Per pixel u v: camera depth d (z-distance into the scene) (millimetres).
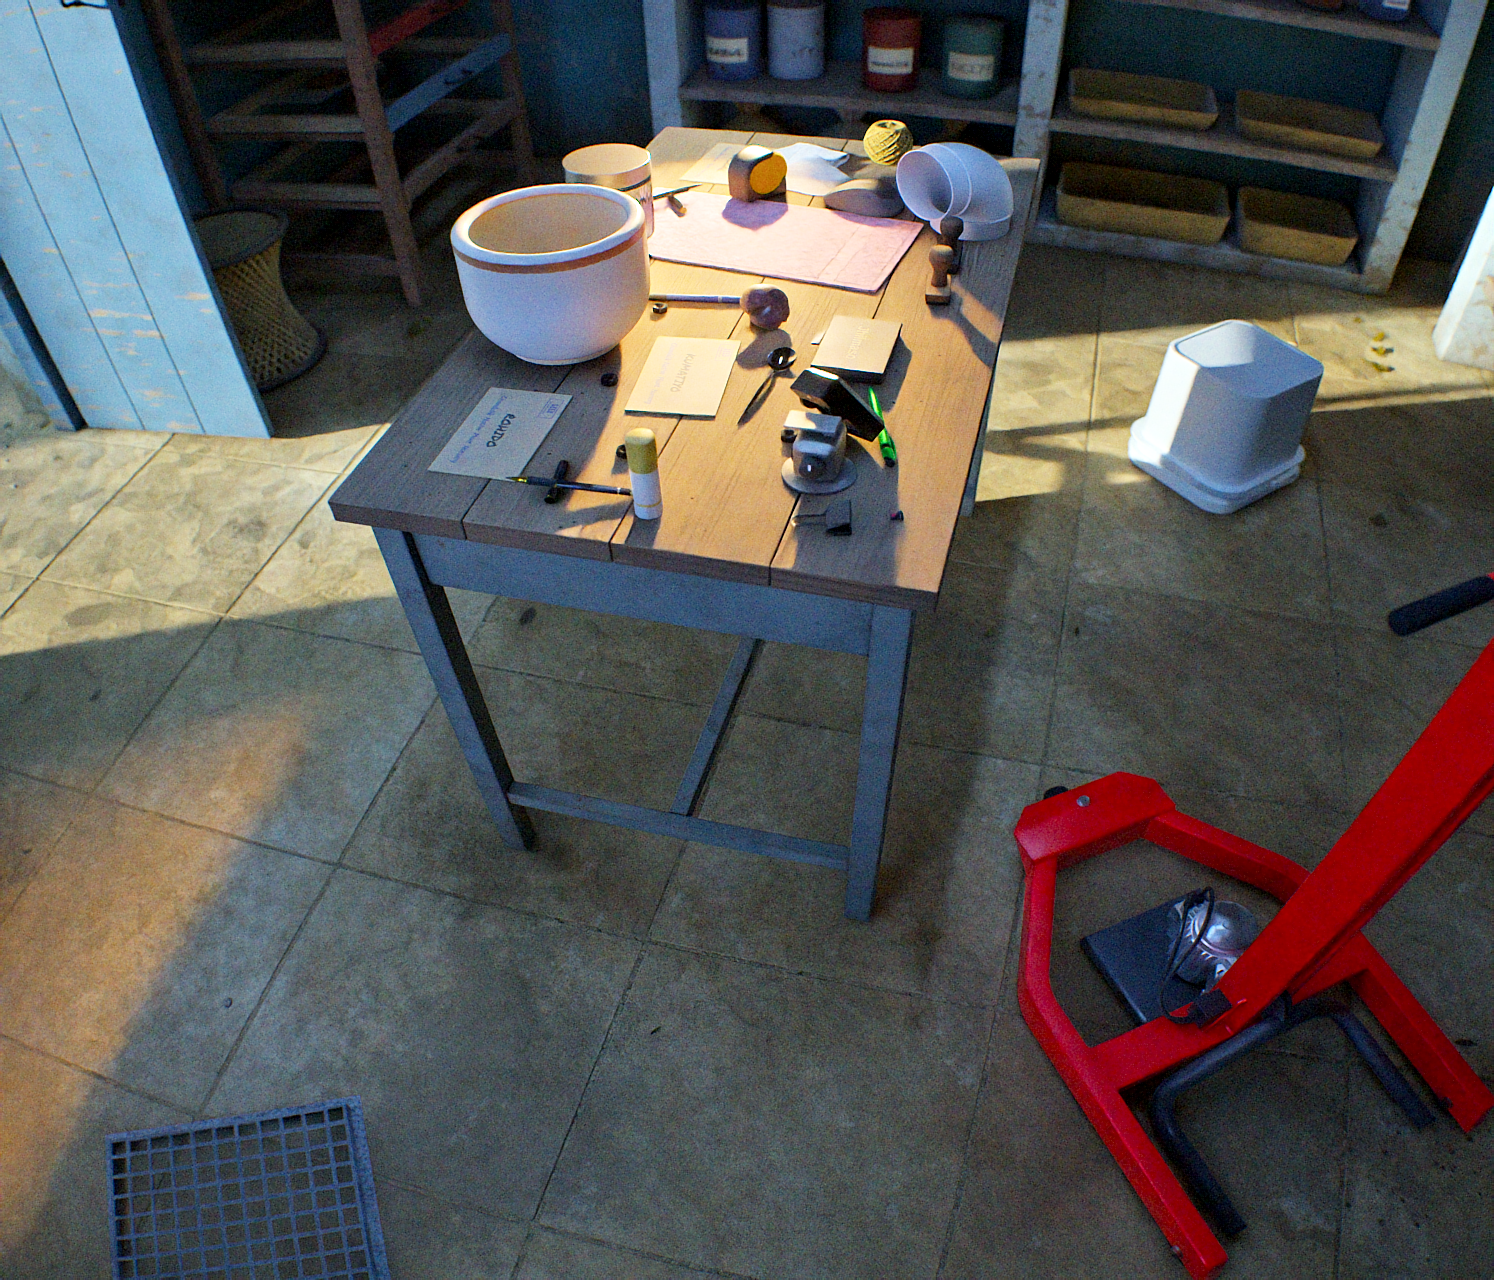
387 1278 1195
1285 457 2117
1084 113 2589
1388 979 1358
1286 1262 1180
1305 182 2836
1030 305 2674
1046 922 1446
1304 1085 1343
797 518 1024
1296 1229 1209
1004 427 2325
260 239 2292
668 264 1362
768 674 1866
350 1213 1253
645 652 1904
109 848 1630
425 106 2466
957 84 2653
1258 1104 1330
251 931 1535
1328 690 1815
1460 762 846
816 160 1539
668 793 1704
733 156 1592
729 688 1632
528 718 1809
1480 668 798
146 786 1715
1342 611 1942
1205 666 1859
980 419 1127
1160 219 2763
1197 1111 1330
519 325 1126
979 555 2055
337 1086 1374
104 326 2144
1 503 2241
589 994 1474
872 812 1306
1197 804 1666
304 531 2140
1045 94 2563
